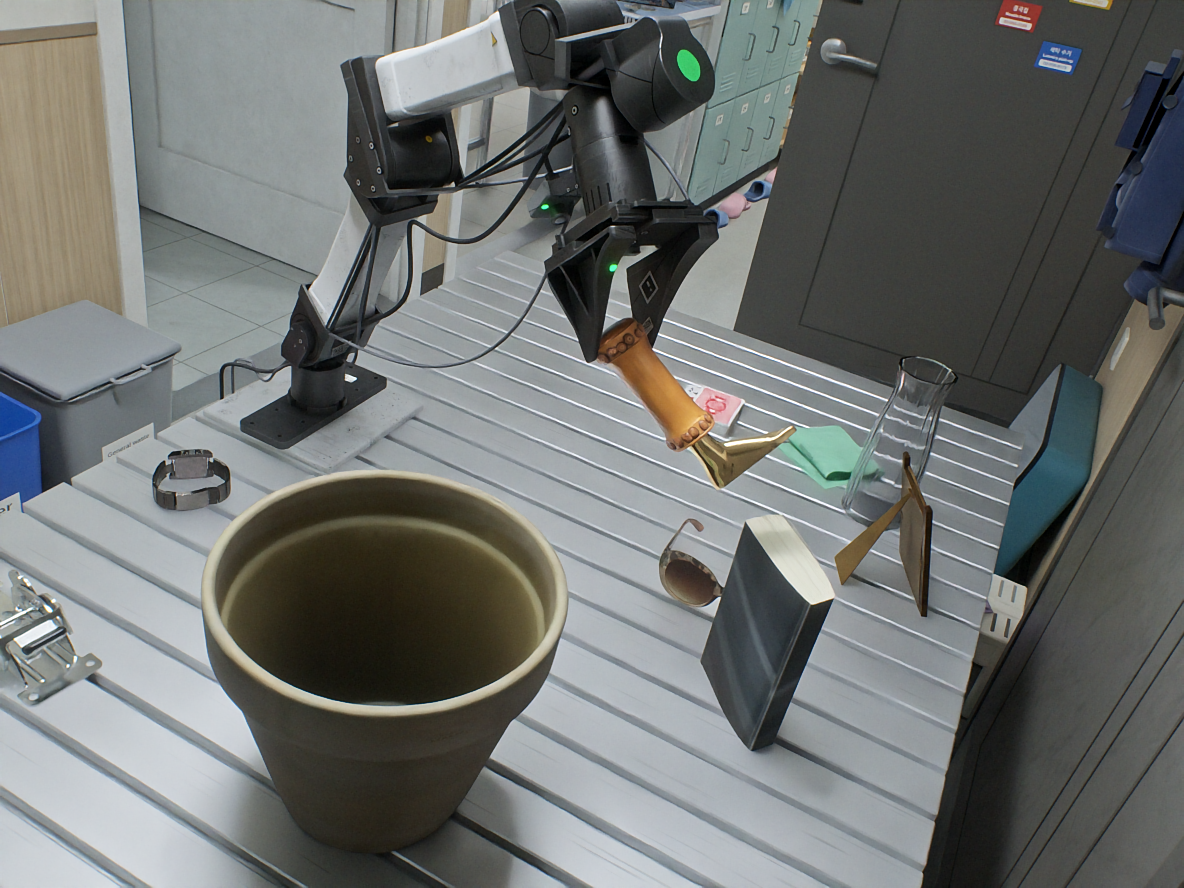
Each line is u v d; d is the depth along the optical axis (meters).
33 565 0.933
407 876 0.731
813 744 0.902
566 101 0.773
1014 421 2.561
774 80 4.562
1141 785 0.777
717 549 1.130
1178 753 0.727
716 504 1.199
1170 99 1.544
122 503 1.027
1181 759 0.717
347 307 1.078
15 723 0.787
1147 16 2.291
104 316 1.987
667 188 3.847
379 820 0.690
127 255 2.112
